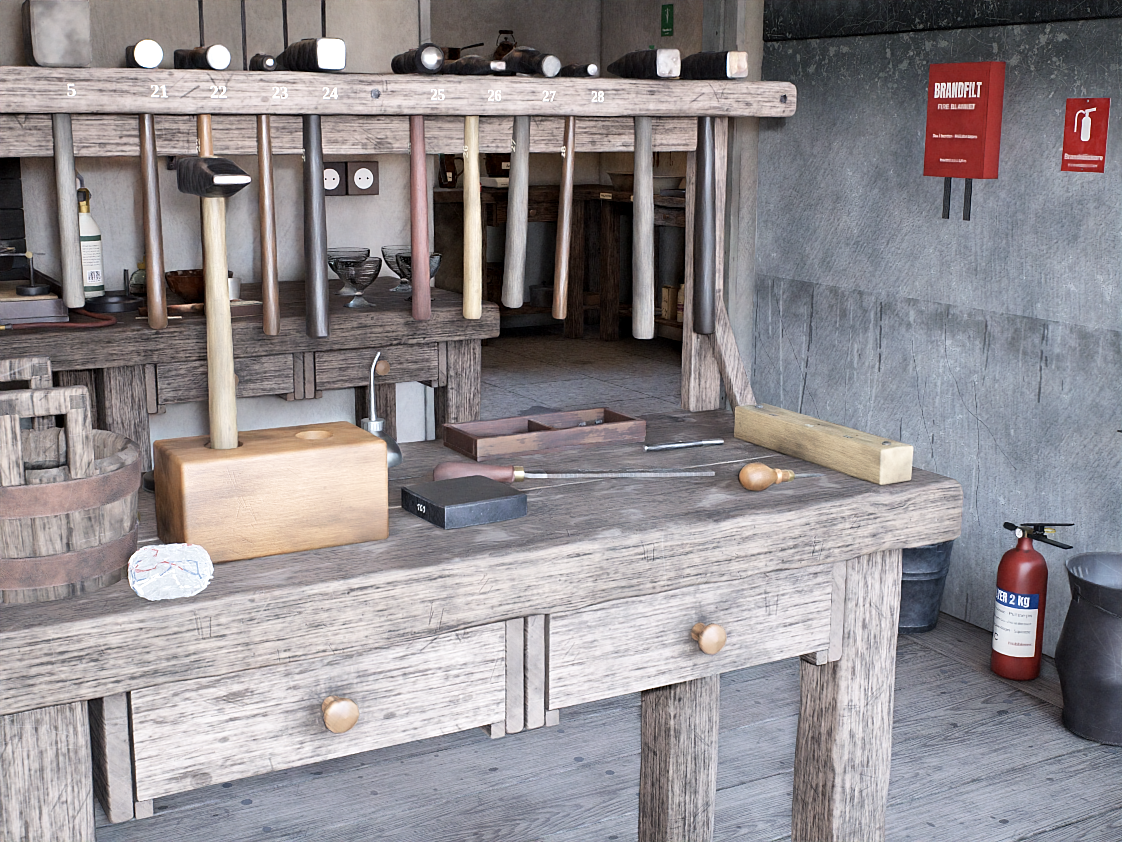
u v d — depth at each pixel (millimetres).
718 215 1965
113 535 1248
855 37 3804
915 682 3255
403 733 1364
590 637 1449
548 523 1456
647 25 8140
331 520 1362
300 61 1538
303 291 3359
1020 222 3361
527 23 8345
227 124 1616
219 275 1309
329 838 2539
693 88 1737
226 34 3394
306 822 2597
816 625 1596
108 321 2790
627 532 1433
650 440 1833
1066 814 2641
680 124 1908
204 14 3360
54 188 3271
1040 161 3291
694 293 1861
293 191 3545
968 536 3613
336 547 1373
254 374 2938
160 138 1583
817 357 4061
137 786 1245
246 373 2929
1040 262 3322
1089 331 3217
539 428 1814
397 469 1678
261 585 1260
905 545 1609
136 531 1292
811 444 1709
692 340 1987
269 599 1245
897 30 3656
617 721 3037
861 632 1649
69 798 1229
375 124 1701
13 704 1153
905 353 3744
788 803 2677
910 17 3610
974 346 3536
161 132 1582
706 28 4199
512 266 1738
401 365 3095
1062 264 3267
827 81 3909
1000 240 3423
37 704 1162
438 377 3149
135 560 1232
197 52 1484
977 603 3608
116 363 2773
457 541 1393
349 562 1326
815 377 4077
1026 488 3428
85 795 1235
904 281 3722
